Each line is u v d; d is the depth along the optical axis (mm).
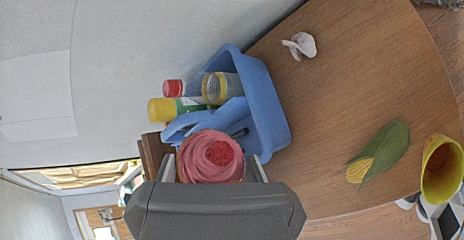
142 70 486
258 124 375
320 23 371
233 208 113
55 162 887
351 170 302
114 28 315
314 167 409
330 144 381
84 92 453
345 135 356
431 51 200
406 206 715
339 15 336
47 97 371
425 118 227
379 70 294
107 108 593
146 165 828
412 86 245
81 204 3543
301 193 434
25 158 615
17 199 803
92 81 429
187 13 361
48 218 1707
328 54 369
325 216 386
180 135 535
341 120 361
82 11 233
